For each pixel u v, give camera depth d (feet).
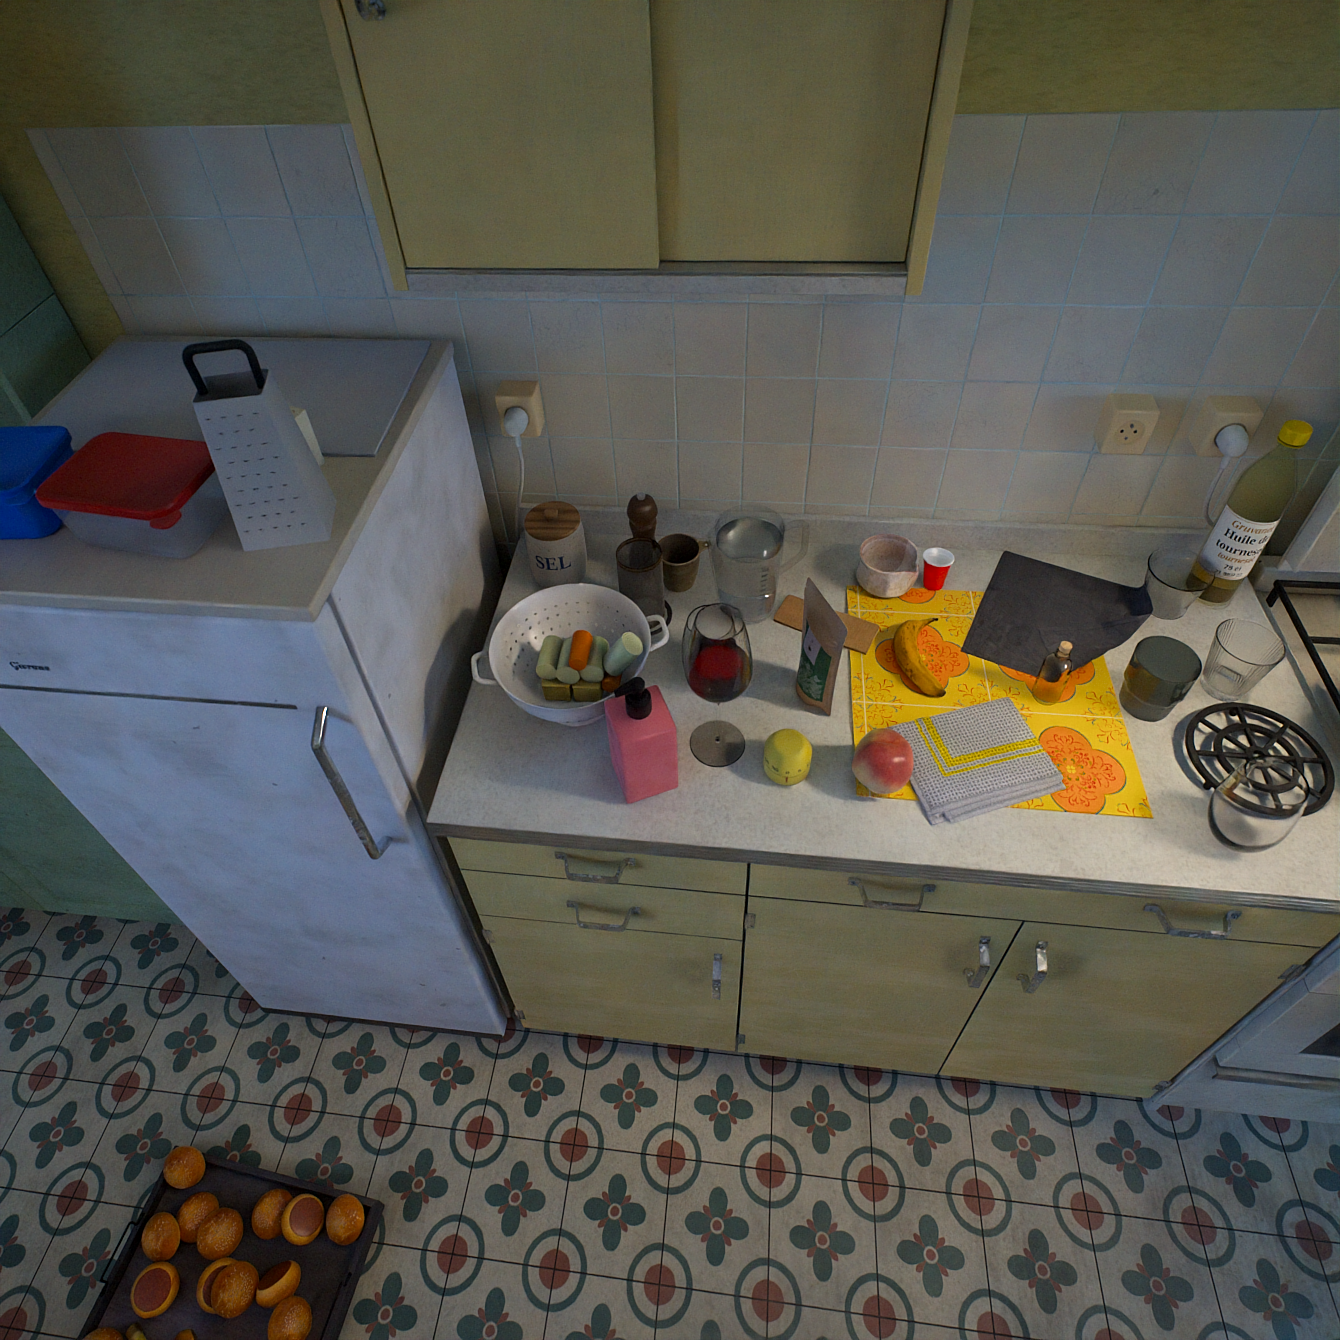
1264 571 4.474
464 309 4.182
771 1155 5.463
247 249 4.102
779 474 4.631
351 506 3.325
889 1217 5.211
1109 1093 5.278
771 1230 5.198
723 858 3.676
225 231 4.054
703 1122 5.608
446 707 4.372
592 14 2.513
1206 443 4.040
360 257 4.061
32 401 4.273
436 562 4.130
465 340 4.303
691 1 2.515
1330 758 3.760
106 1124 5.780
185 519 3.322
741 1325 4.904
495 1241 5.231
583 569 4.699
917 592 4.550
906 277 2.923
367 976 5.313
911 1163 5.394
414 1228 5.297
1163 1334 4.783
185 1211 5.243
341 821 3.980
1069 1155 5.380
